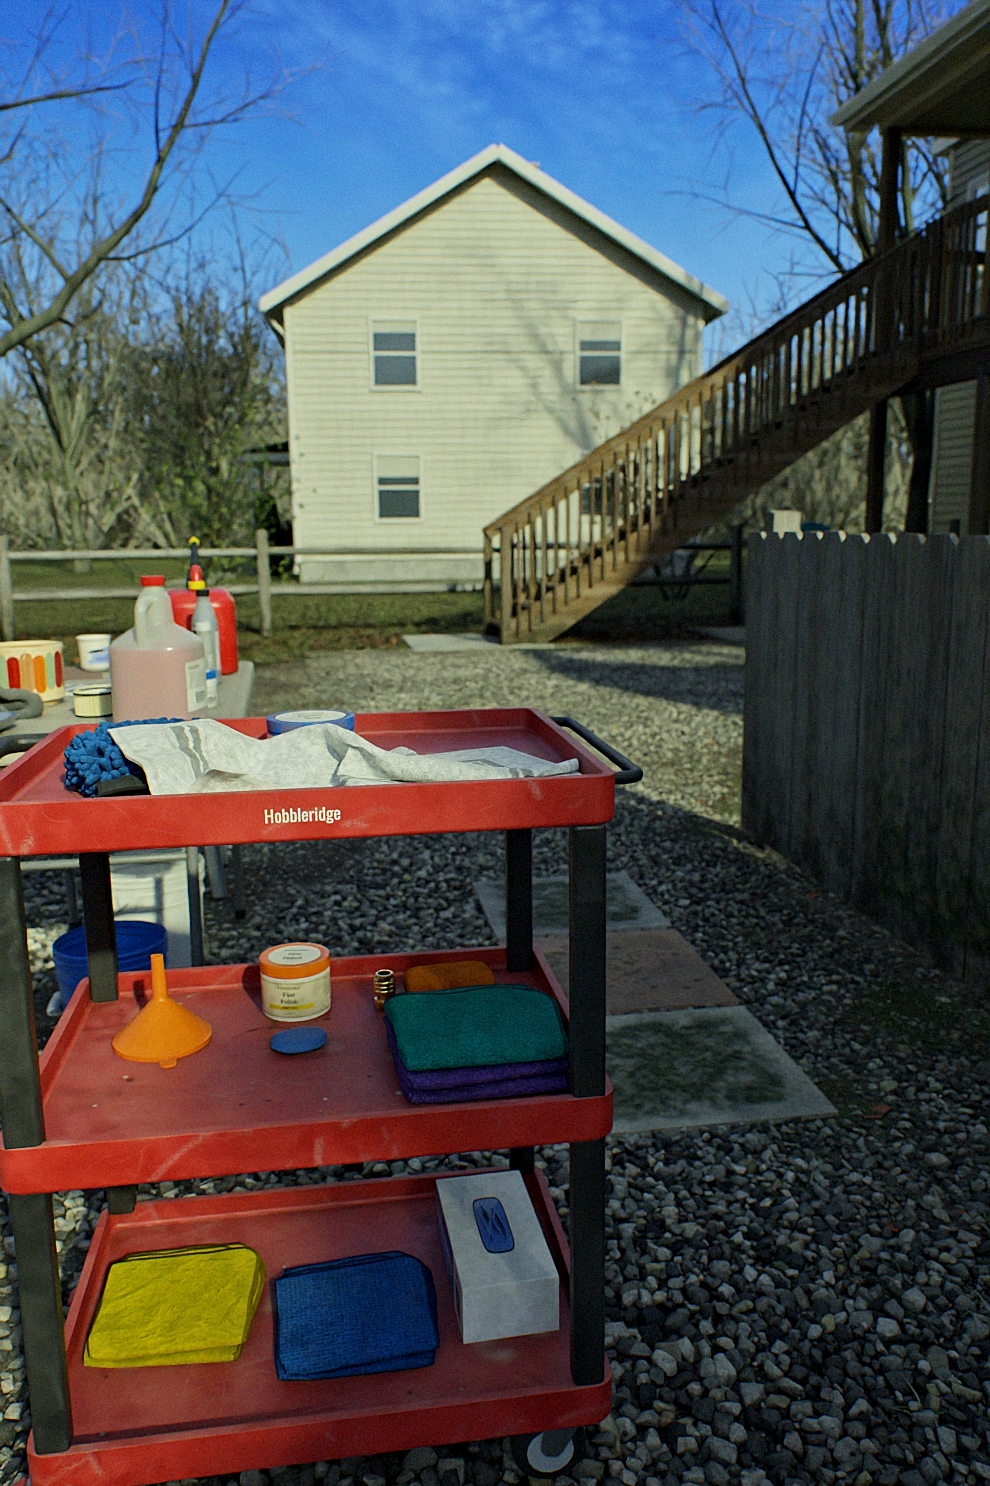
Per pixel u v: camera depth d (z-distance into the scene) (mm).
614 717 6734
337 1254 1561
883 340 10818
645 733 6204
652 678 8395
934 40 9805
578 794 1146
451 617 14173
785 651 3548
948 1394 1479
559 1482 1353
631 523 11778
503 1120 1199
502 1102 1203
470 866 3804
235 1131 1156
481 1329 1386
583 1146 1221
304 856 3938
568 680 8343
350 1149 1179
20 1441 1433
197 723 1303
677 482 10763
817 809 3363
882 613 2925
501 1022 1327
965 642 2552
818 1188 1941
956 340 10292
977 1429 1433
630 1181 1975
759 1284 1706
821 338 10730
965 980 2611
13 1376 1541
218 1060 1373
